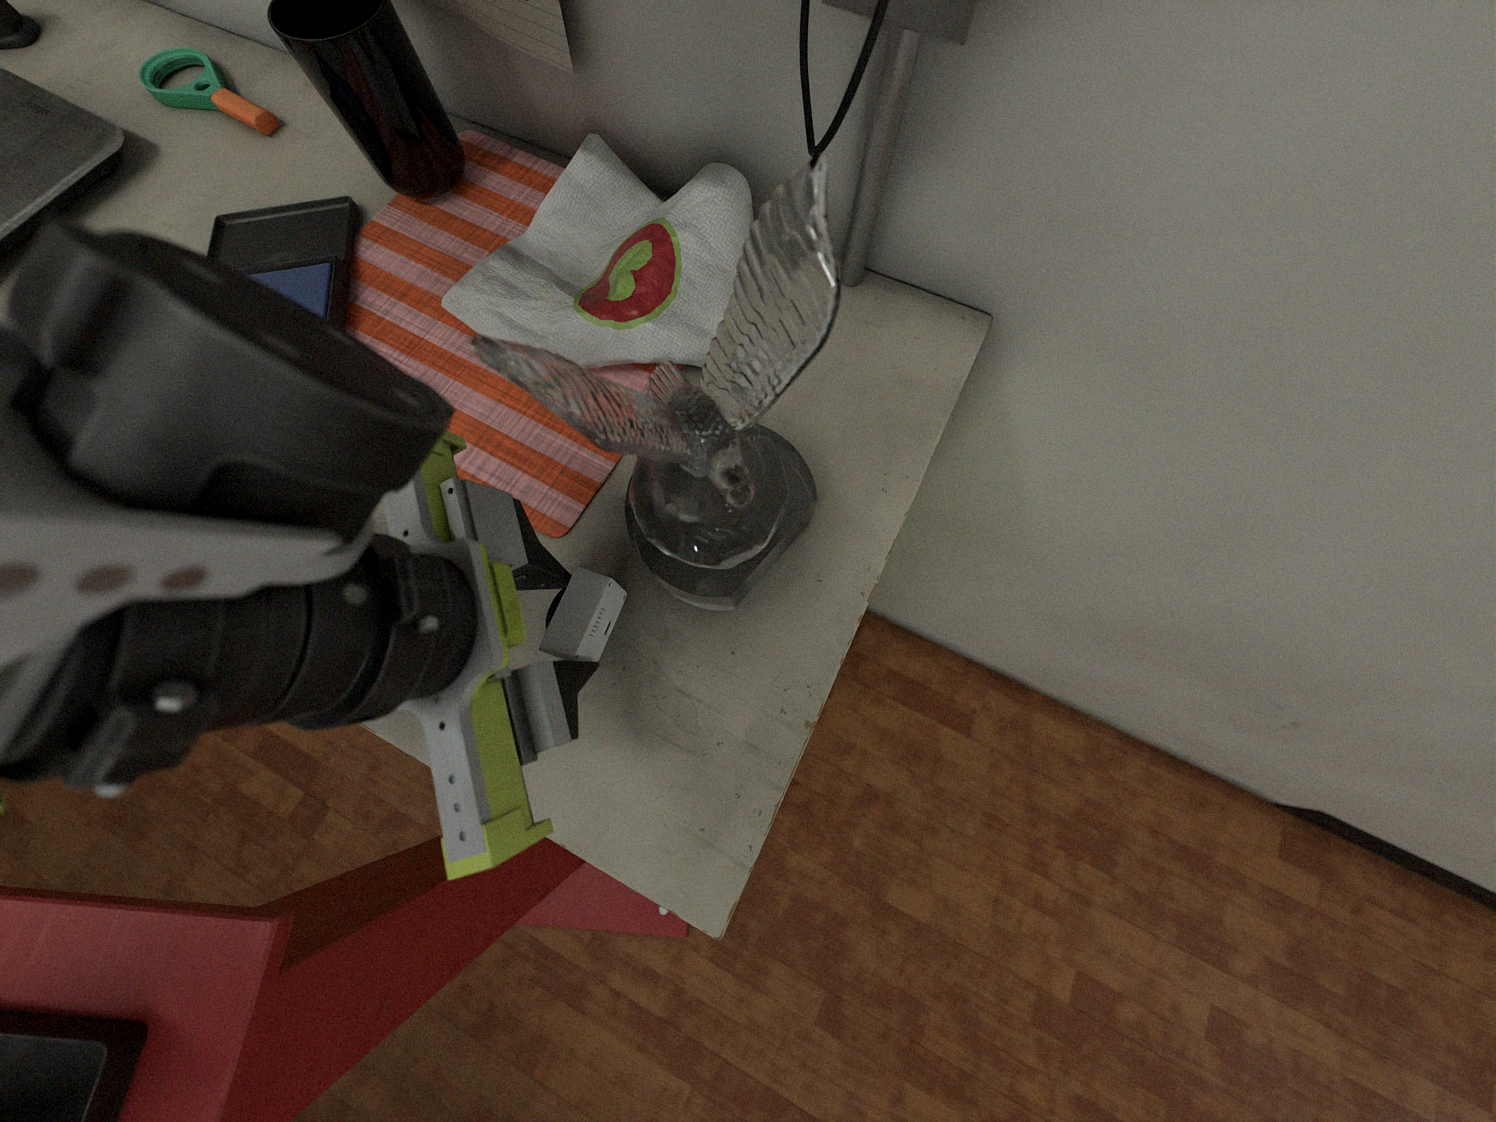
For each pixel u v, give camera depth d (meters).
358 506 0.121
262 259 0.396
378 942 0.389
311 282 0.373
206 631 0.113
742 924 1.033
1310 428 0.347
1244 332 0.314
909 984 1.000
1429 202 0.231
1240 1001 0.987
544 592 0.318
